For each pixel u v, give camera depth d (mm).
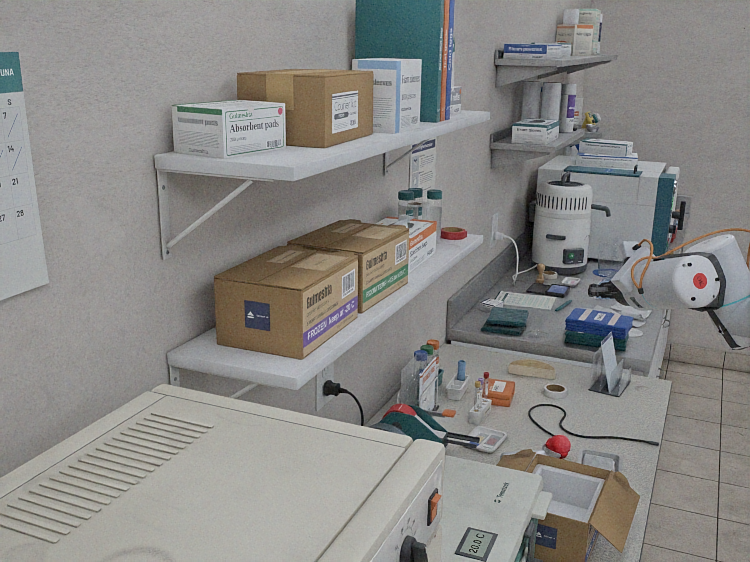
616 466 1887
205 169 1139
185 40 1206
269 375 1190
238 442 935
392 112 1462
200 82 1254
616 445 1997
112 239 1114
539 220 3304
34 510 791
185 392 1061
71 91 1009
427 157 2274
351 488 844
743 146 4344
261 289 1231
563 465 1704
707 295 1483
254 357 1245
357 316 1435
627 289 1610
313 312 1252
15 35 920
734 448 3770
